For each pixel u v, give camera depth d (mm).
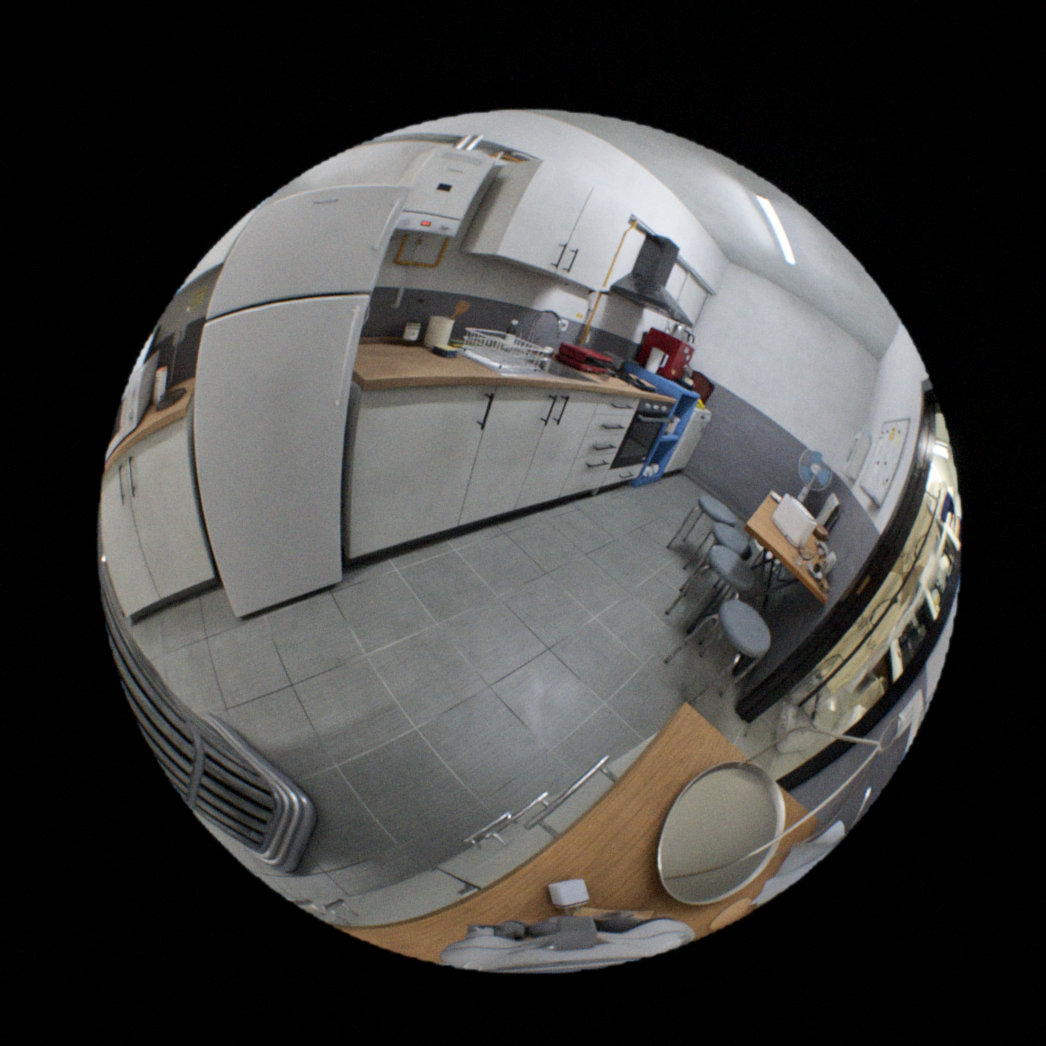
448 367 1337
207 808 190
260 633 1133
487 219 1163
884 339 1047
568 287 1976
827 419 2597
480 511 1950
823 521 2216
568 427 2002
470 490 1786
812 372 2538
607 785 446
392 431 1251
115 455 281
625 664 1658
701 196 1263
